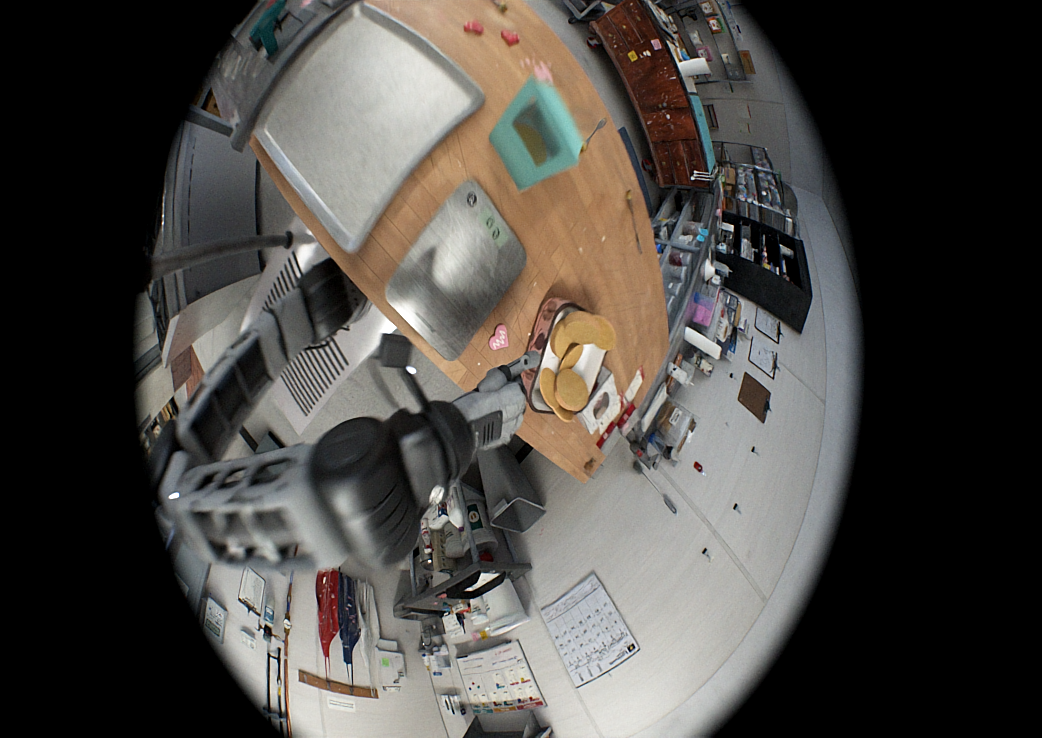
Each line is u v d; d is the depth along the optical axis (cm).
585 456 68.7
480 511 146.2
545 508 131.2
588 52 75.1
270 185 42.0
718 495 50.5
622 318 52.3
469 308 34.5
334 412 113.8
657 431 108.3
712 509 50.0
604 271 44.5
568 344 43.3
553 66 22.6
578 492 129.7
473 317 35.2
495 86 22.8
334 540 7.9
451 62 16.9
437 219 27.8
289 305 21.1
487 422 19.2
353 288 41.5
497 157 28.7
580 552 101.8
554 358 45.6
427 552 121.0
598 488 120.7
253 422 74.8
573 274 41.6
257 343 14.6
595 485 123.6
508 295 38.1
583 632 61.7
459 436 16.0
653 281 53.9
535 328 40.2
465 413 18.4
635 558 74.2
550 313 36.3
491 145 27.5
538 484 156.7
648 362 67.4
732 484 44.2
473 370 40.5
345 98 13.5
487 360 40.9
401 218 27.1
